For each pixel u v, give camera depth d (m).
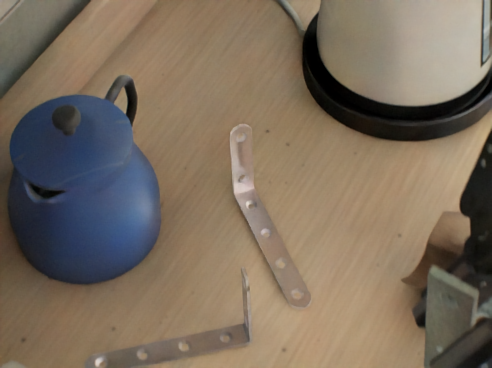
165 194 0.962
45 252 0.873
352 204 0.949
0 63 0.963
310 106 1.019
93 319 0.887
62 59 0.990
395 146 0.987
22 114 0.964
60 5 1.014
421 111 0.976
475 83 0.982
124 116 0.869
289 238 0.930
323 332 0.873
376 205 0.948
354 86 0.978
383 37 0.925
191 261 0.918
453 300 0.442
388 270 0.907
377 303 0.888
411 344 0.864
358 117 0.983
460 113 0.978
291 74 1.044
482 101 0.986
